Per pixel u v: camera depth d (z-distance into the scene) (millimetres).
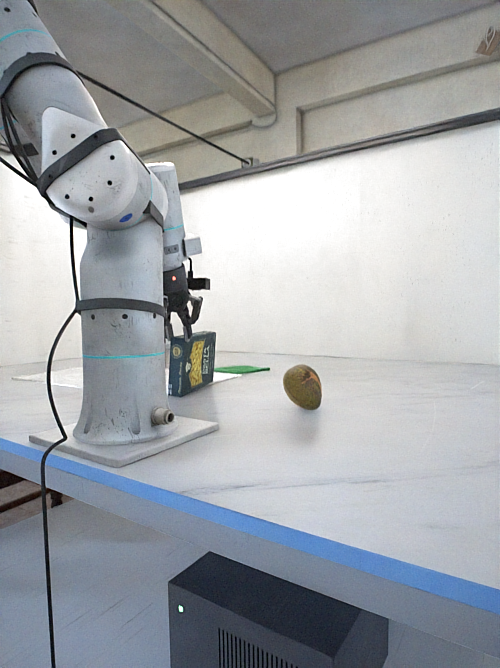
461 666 932
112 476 517
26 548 1444
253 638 779
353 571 359
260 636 770
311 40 3122
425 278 1536
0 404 918
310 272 1783
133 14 2352
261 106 3474
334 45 3186
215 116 3903
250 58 3231
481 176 1416
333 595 370
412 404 858
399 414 779
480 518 388
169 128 4190
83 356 632
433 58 2940
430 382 1106
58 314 1788
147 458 567
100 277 601
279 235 1860
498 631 299
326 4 2745
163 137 4235
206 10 2748
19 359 1644
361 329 1665
